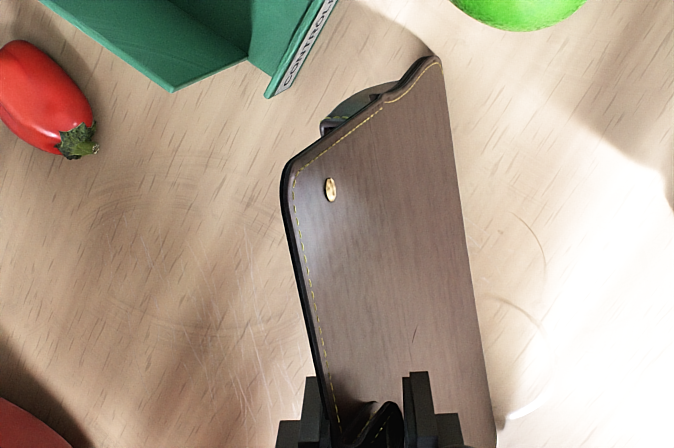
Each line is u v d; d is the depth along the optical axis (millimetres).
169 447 453
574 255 347
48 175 421
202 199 396
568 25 319
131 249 419
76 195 419
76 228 426
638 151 325
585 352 359
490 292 364
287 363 410
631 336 350
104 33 317
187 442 448
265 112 372
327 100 361
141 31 332
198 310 417
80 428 471
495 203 351
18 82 379
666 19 306
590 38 317
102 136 403
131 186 407
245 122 376
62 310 447
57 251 435
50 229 432
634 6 308
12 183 431
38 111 383
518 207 348
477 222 356
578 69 323
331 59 354
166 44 333
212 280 409
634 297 344
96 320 441
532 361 368
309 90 362
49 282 444
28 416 443
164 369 436
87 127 391
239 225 394
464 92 340
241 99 373
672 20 305
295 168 218
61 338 454
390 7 339
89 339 447
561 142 334
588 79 323
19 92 380
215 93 376
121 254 422
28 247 441
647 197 330
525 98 333
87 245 427
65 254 434
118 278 427
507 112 337
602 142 329
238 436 435
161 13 352
